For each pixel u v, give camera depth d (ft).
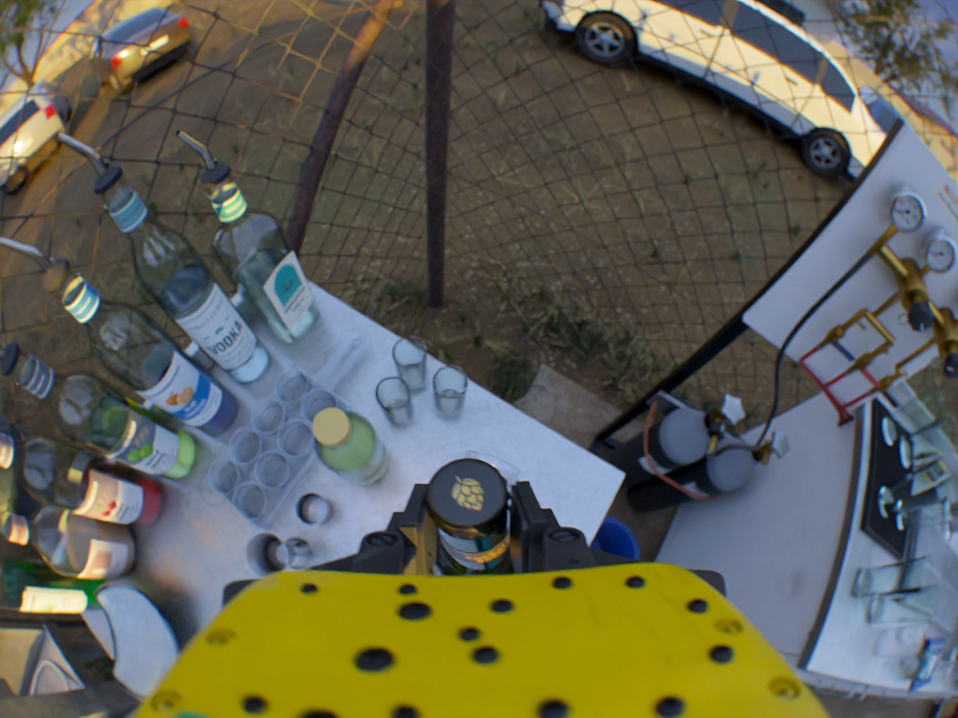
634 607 0.175
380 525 1.342
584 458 1.498
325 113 1.699
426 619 0.178
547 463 1.483
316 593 0.202
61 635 0.890
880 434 1.477
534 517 0.361
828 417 2.009
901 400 1.592
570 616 0.174
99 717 0.573
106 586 0.897
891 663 0.708
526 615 0.179
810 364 1.784
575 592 0.202
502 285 5.360
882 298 1.155
